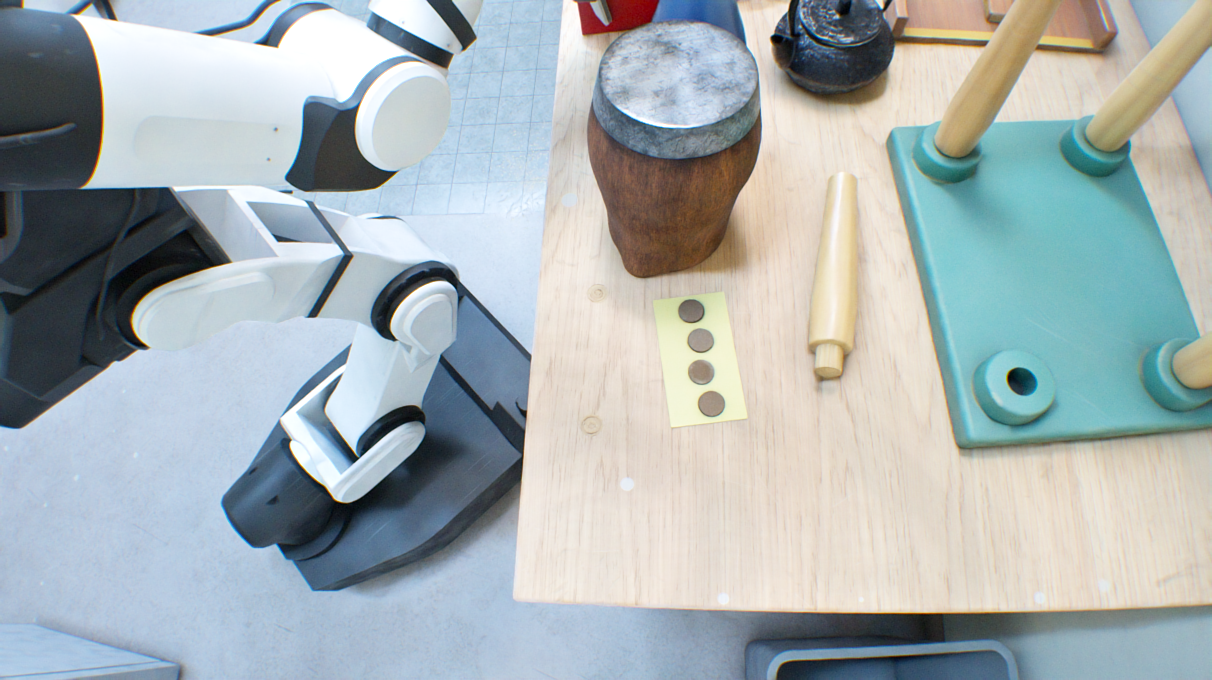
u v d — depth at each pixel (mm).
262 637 1317
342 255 750
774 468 489
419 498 1226
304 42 410
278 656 1299
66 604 1380
